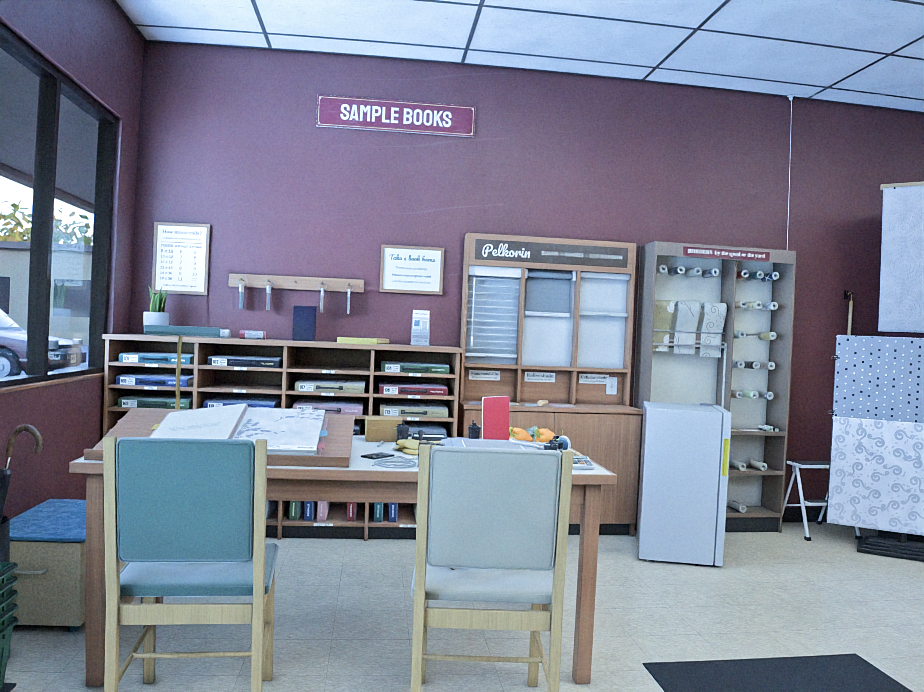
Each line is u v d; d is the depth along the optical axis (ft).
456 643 9.205
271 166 14.721
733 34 12.967
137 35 13.928
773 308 15.474
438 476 6.464
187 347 14.549
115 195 13.422
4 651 7.072
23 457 10.073
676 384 15.813
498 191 15.303
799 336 16.214
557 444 8.504
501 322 15.263
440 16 12.878
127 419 8.605
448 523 6.507
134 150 14.193
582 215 15.536
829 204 16.241
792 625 10.119
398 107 14.969
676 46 13.679
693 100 15.790
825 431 16.345
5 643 7.073
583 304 15.471
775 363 15.783
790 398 16.218
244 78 14.614
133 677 7.812
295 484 7.803
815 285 16.237
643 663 8.767
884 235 14.834
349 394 13.533
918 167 16.511
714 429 12.712
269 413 8.790
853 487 14.190
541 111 15.379
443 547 6.540
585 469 8.331
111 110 12.940
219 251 14.631
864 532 15.484
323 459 7.784
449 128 15.107
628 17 12.548
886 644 9.469
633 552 13.550
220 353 14.632
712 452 12.721
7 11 8.970
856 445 14.177
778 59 13.988
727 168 15.919
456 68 15.139
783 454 15.303
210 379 14.254
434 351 13.651
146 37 14.175
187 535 6.308
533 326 15.349
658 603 10.895
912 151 16.483
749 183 15.990
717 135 15.875
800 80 15.032
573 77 15.449
